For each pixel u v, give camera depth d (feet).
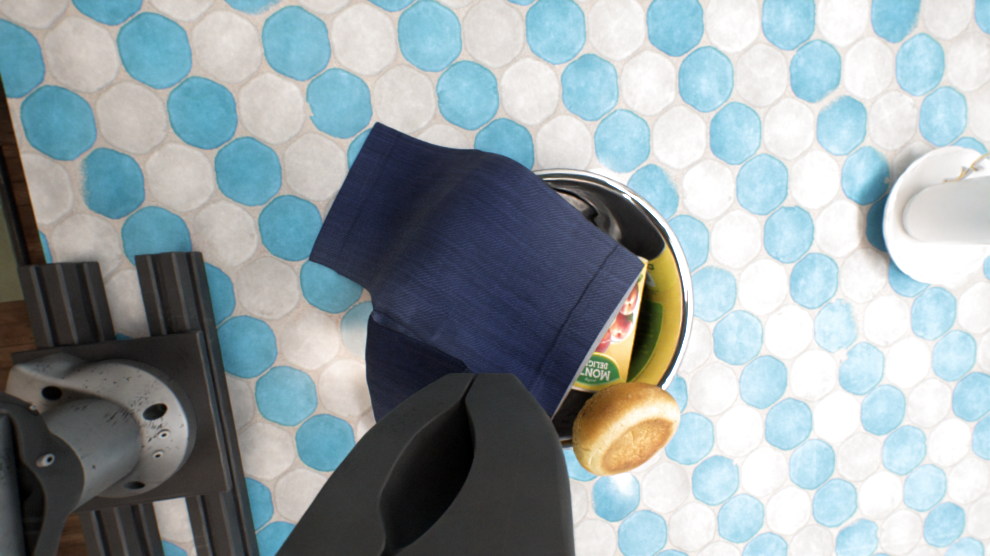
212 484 0.868
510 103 0.949
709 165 1.015
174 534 0.994
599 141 0.981
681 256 0.792
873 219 1.078
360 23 0.896
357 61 0.905
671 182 1.011
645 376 0.861
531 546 0.213
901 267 1.031
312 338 0.969
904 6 1.016
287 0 0.876
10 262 3.089
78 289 0.842
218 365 0.931
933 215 0.984
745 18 0.980
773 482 1.147
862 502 1.186
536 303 0.776
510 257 0.755
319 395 0.988
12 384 0.719
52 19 0.837
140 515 0.939
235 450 0.961
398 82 0.919
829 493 1.170
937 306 1.130
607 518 1.108
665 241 0.793
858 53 1.019
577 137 0.974
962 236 0.949
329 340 0.974
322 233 0.934
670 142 0.998
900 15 1.017
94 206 0.888
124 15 0.849
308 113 0.908
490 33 0.926
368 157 0.923
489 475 0.266
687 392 1.086
